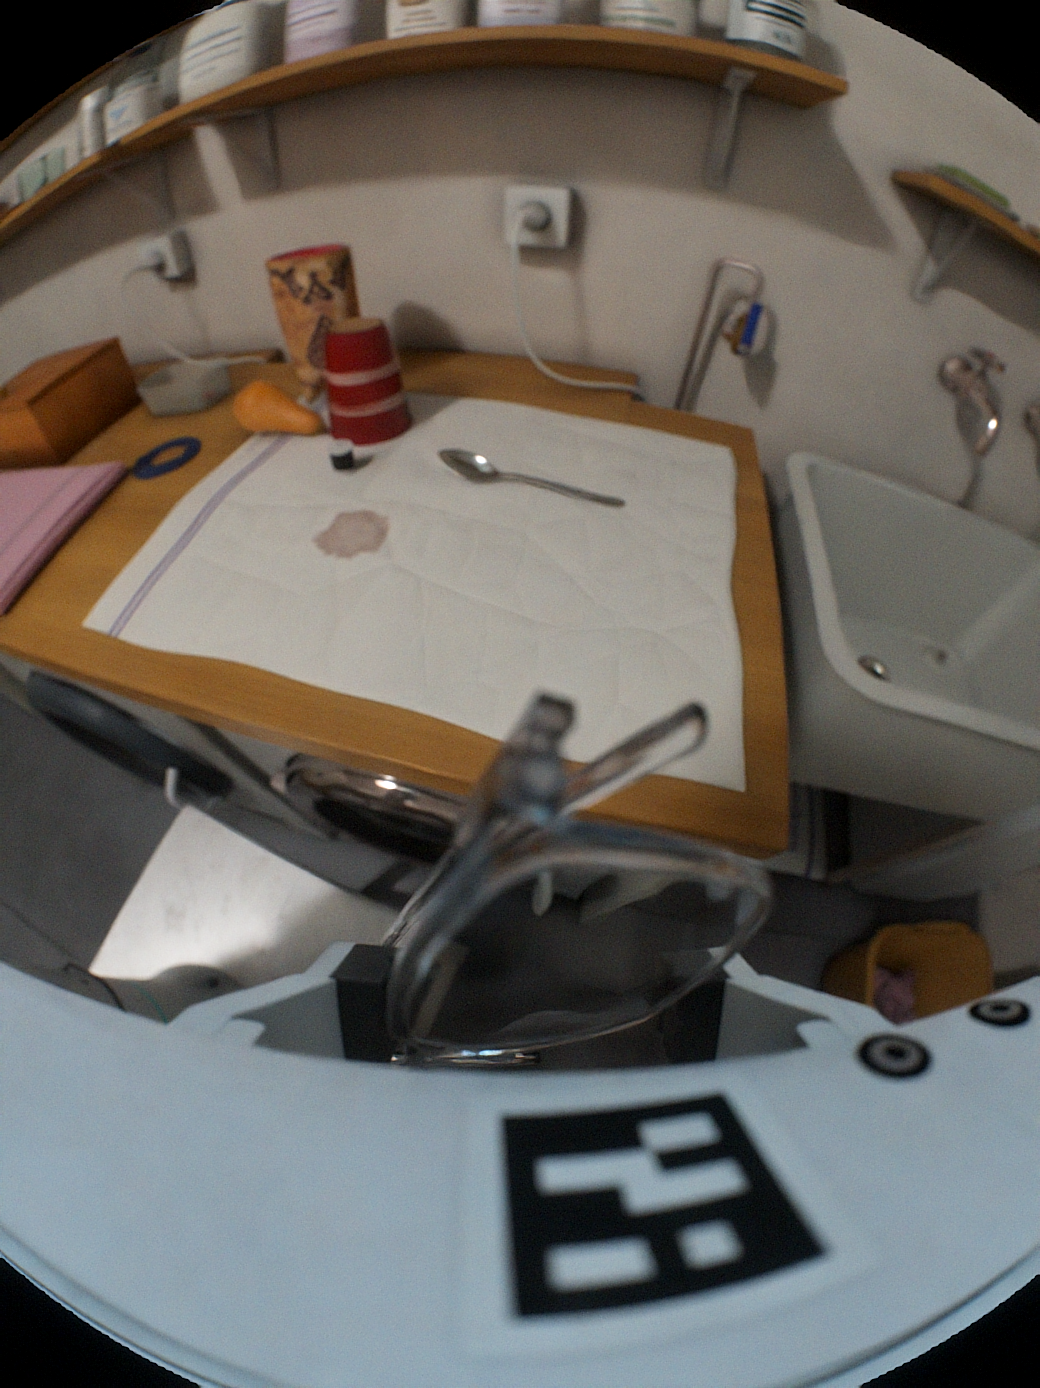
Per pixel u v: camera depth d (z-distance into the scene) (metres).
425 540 0.420
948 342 0.445
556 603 0.386
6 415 0.432
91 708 0.598
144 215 0.446
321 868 1.109
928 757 0.510
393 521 0.433
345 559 0.405
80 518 0.435
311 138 0.374
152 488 0.471
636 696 0.343
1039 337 0.362
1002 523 0.634
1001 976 0.880
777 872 1.143
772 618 0.390
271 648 0.352
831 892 1.114
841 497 0.667
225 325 0.659
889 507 0.651
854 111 0.225
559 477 0.479
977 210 0.219
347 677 0.341
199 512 0.441
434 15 0.171
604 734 0.325
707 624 0.381
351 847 1.142
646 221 0.452
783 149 0.315
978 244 0.306
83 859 1.053
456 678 0.344
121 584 0.386
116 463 0.469
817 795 1.218
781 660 0.367
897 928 0.835
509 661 0.354
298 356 0.502
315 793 0.588
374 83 0.301
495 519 0.438
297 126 0.353
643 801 0.303
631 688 0.346
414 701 0.333
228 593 0.382
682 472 0.498
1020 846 0.688
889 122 0.216
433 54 0.215
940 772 0.534
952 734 0.453
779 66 0.151
